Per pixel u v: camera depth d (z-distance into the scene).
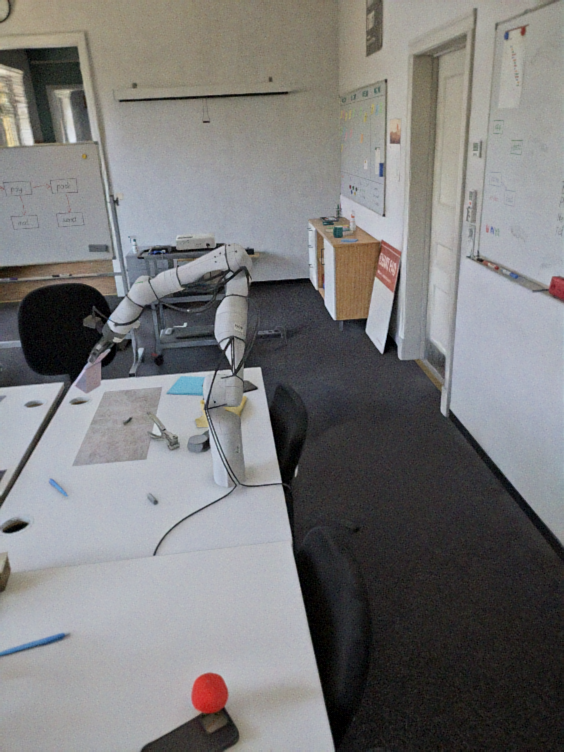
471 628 2.082
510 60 2.444
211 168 6.355
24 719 1.012
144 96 5.950
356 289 5.030
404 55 3.902
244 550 1.395
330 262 5.073
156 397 2.305
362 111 5.148
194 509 1.602
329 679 1.121
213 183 6.415
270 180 6.456
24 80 10.354
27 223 3.985
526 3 2.322
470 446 3.251
